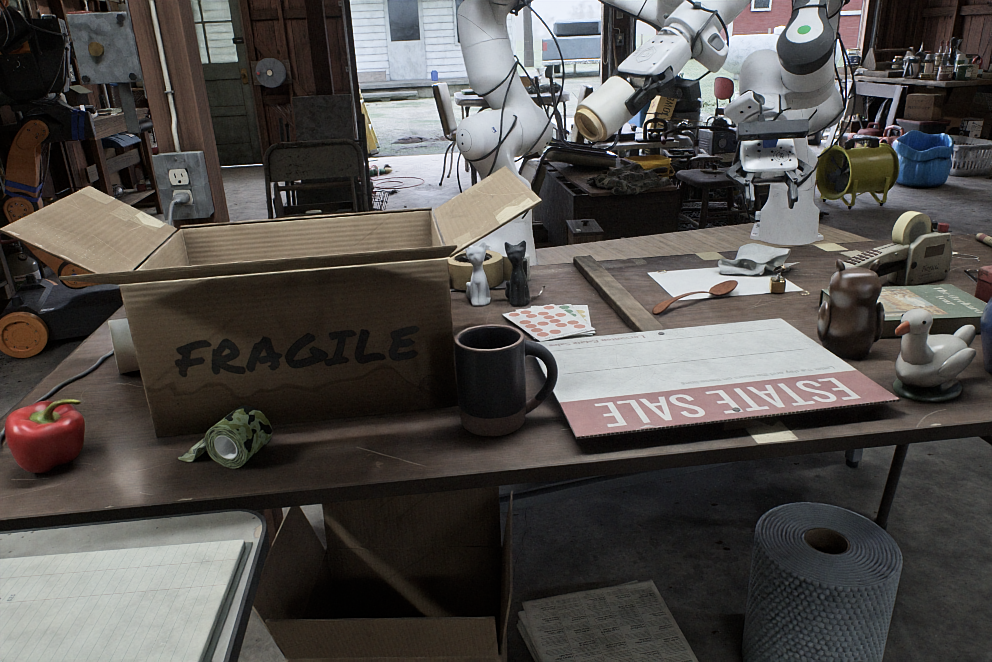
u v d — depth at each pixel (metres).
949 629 1.505
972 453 2.116
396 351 0.903
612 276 1.426
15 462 0.856
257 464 0.831
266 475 0.808
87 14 1.285
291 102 7.815
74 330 3.196
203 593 0.618
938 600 1.582
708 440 0.839
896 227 1.272
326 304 0.868
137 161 6.863
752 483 2.024
